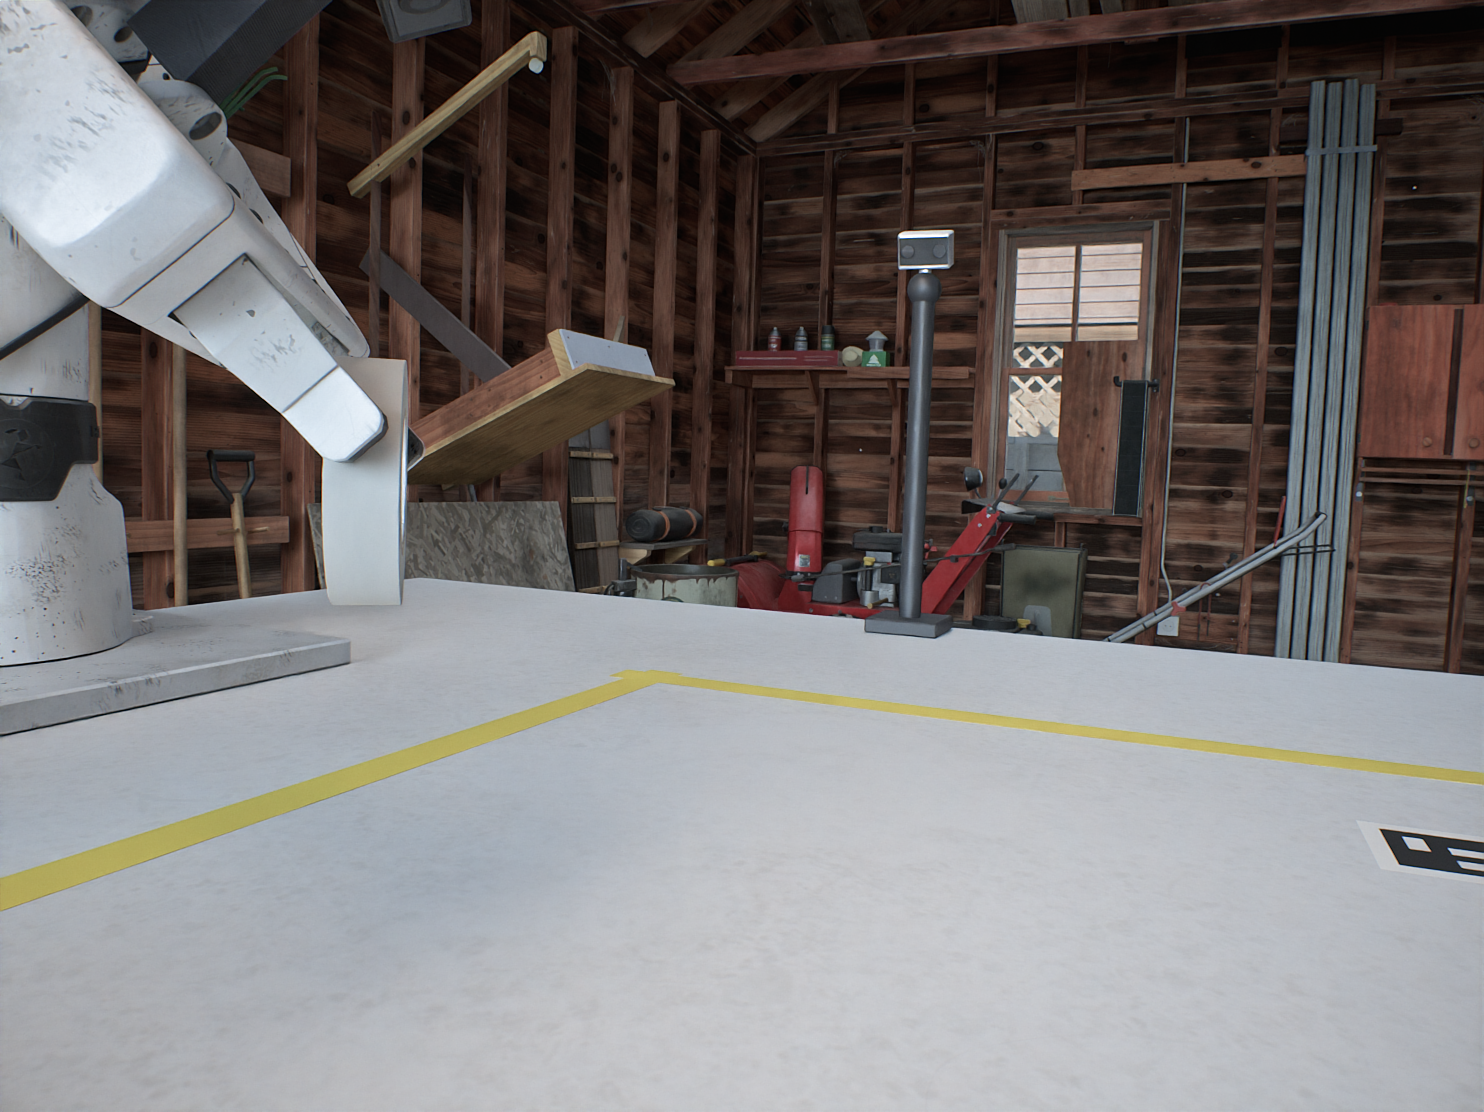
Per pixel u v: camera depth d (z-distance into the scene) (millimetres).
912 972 262
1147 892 317
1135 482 4478
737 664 672
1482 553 4086
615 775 422
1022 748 484
